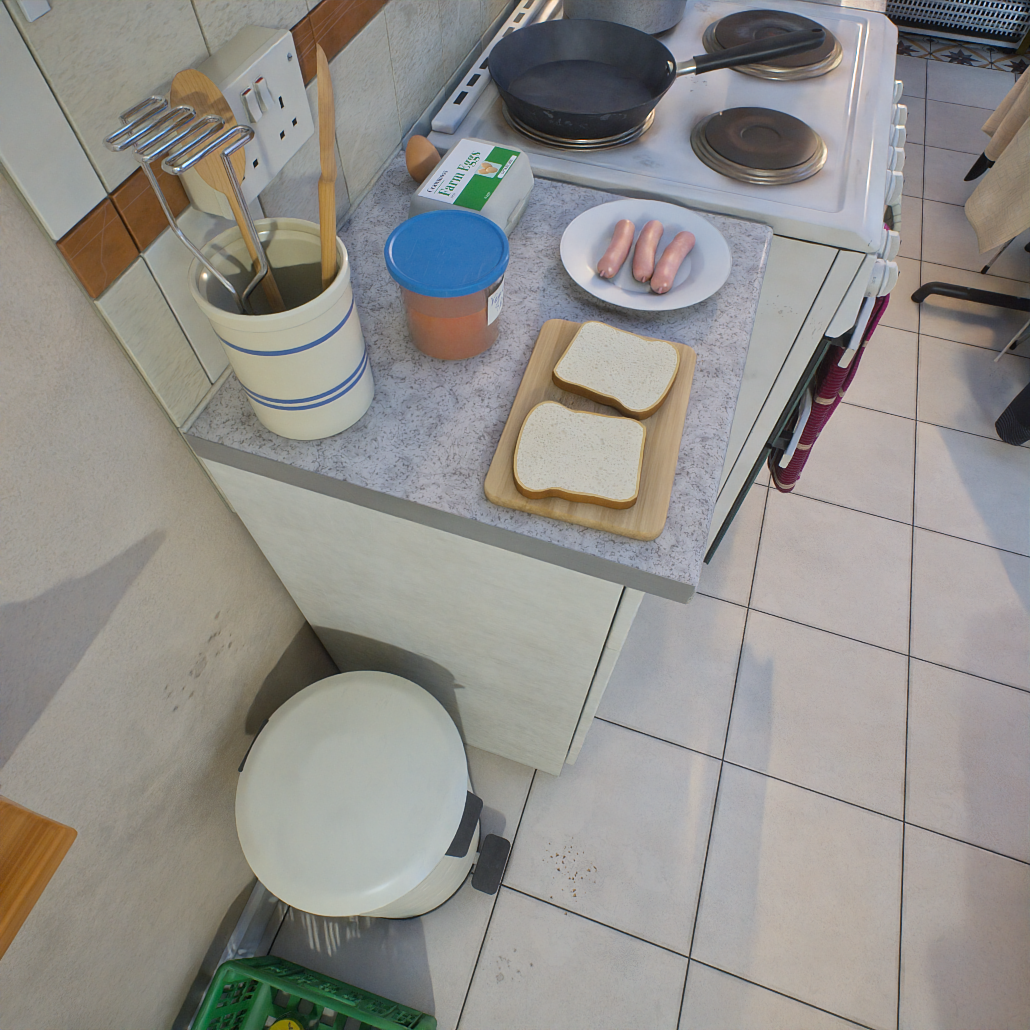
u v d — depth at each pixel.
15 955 0.629
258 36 0.557
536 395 0.638
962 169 2.474
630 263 0.754
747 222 0.804
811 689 1.450
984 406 1.873
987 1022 1.148
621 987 1.171
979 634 1.518
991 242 1.708
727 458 1.188
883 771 1.362
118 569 0.616
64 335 0.493
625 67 0.958
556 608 0.682
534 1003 1.158
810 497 1.711
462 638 0.852
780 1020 1.148
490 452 0.622
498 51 0.914
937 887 1.254
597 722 1.409
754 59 0.878
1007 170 1.620
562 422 0.605
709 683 1.455
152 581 0.666
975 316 2.063
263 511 0.726
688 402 0.655
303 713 0.874
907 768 1.366
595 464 0.581
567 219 0.805
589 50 0.967
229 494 0.718
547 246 0.778
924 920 1.226
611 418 0.608
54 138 0.436
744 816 1.316
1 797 0.436
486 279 0.601
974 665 1.480
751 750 1.382
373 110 0.797
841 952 1.200
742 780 1.351
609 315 0.719
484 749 1.370
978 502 1.705
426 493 0.597
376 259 0.764
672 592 0.572
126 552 0.619
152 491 0.630
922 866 1.272
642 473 0.591
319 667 1.151
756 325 0.943
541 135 0.889
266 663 0.955
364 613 0.900
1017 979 1.180
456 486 0.602
